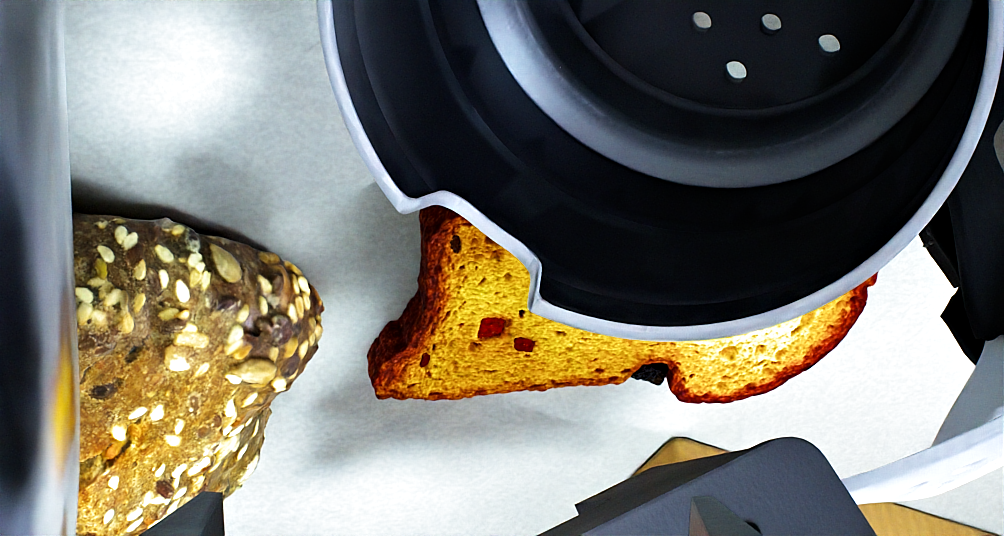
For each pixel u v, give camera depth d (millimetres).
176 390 456
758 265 349
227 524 543
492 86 381
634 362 506
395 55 352
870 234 332
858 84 392
